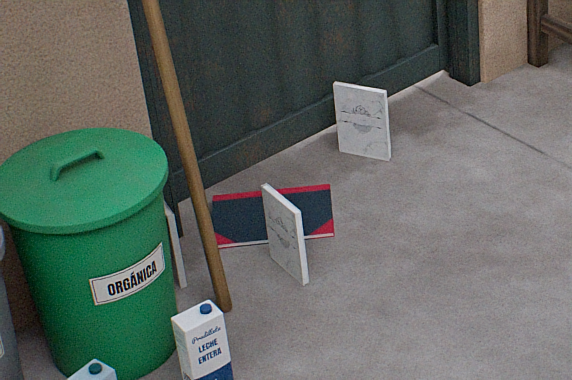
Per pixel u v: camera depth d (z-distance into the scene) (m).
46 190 2.726
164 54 2.819
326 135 3.745
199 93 3.385
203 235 3.020
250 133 3.544
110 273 2.761
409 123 3.781
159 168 2.798
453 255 3.273
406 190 3.509
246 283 3.212
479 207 3.434
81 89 2.976
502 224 3.370
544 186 3.501
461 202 3.455
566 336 3.013
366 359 2.974
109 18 2.956
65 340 2.868
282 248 3.213
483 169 3.577
